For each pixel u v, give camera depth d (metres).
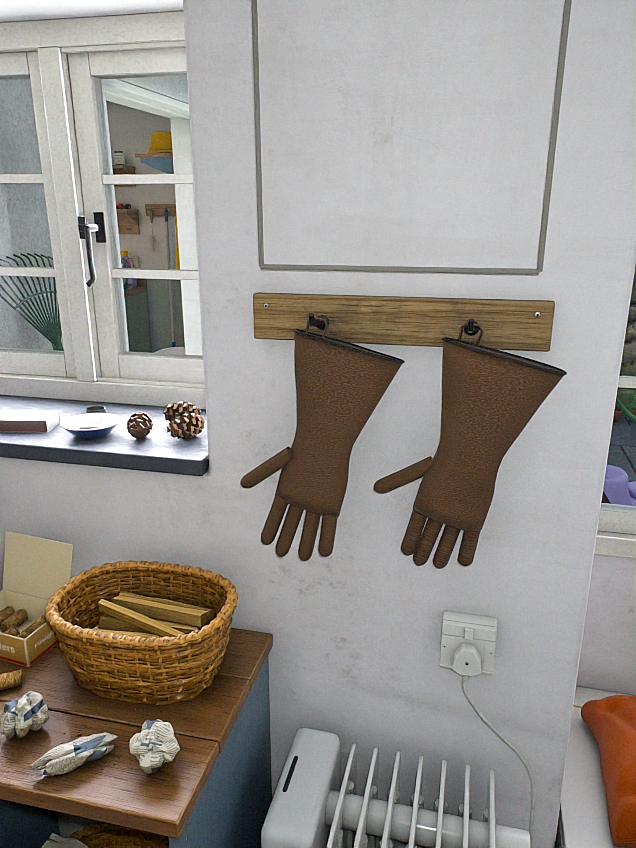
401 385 1.028
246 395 1.096
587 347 0.947
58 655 1.147
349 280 0.999
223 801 1.034
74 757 0.901
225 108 0.968
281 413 1.091
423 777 1.241
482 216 0.929
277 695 1.266
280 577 1.186
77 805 0.871
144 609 1.113
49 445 1.211
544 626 1.092
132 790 0.884
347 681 1.218
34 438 1.248
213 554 1.206
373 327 0.993
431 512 1.003
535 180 0.900
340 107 0.931
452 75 0.886
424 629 1.147
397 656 1.177
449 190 0.929
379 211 0.960
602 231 0.899
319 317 1.004
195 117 0.982
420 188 0.937
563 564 1.052
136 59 1.261
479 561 1.085
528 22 0.849
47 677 1.094
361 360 0.968
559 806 1.198
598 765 1.364
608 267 0.910
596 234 0.902
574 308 0.936
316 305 1.003
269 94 0.948
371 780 1.132
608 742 1.319
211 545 1.201
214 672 1.073
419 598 1.132
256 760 1.196
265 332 1.036
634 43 0.829
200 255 1.044
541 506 1.033
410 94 0.905
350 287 1.002
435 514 1.002
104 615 1.111
